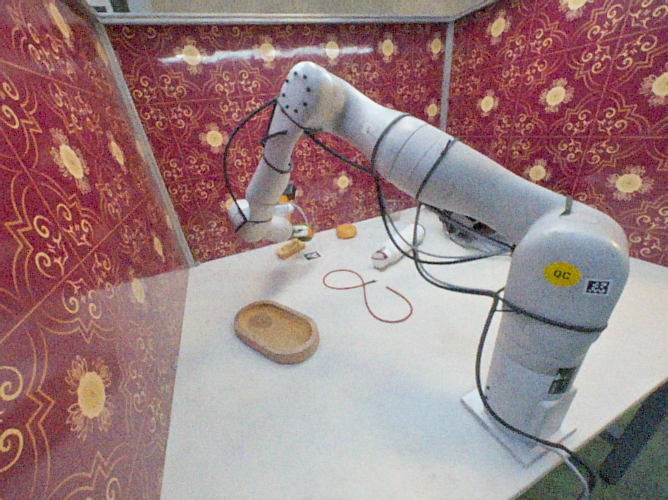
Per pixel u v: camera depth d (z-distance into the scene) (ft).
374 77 3.469
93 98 1.837
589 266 0.821
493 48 3.182
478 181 1.081
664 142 2.174
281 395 1.657
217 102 2.916
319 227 3.984
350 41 3.199
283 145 1.512
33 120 1.119
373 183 4.059
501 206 1.108
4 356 0.713
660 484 3.059
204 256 3.487
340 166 3.749
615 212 2.563
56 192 1.135
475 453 1.269
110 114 2.088
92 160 1.555
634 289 2.147
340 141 3.614
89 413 0.962
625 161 2.410
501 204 1.104
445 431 1.369
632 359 1.607
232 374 1.843
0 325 0.727
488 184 1.083
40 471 0.722
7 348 0.728
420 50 3.570
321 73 1.293
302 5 3.354
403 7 3.823
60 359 0.900
